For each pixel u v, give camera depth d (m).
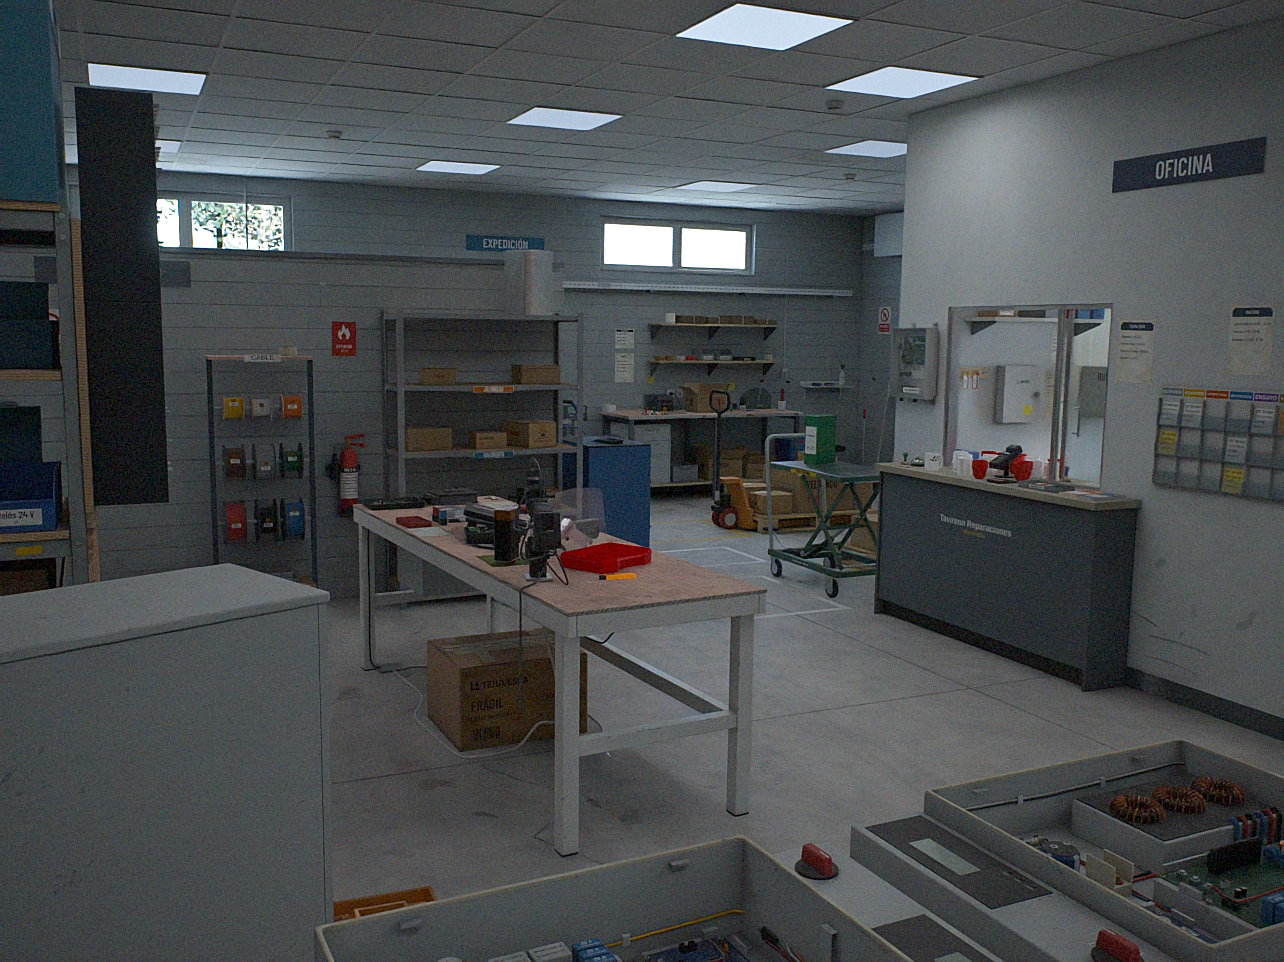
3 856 1.193
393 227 10.594
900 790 4.231
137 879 1.304
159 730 1.306
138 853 1.302
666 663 5.822
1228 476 4.963
